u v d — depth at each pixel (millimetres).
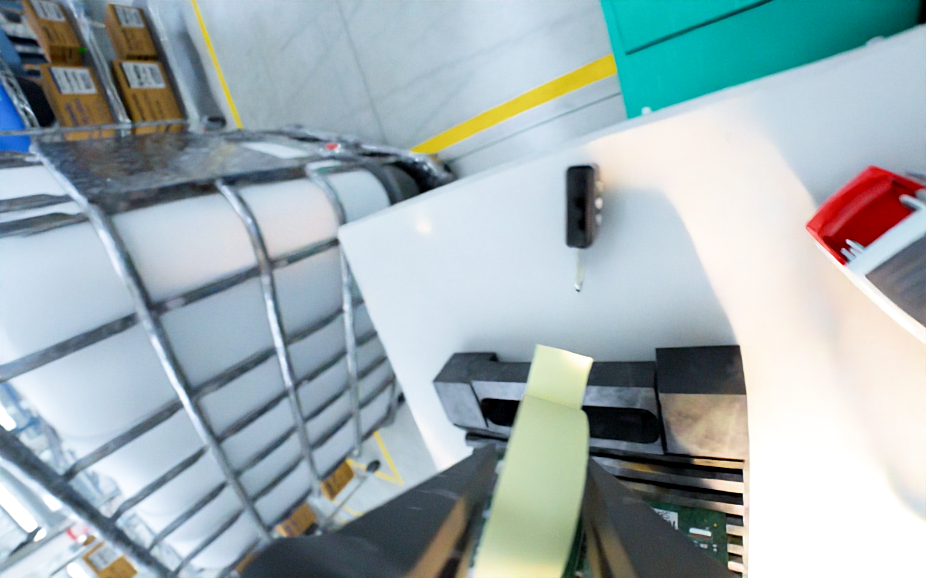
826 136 95
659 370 145
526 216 171
